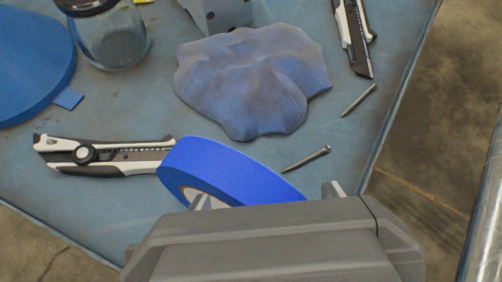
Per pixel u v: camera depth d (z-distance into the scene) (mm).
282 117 346
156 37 430
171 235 147
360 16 414
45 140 358
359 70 380
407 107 1328
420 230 1117
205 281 121
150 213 327
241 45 375
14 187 348
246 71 359
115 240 318
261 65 352
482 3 1548
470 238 214
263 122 350
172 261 134
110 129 373
